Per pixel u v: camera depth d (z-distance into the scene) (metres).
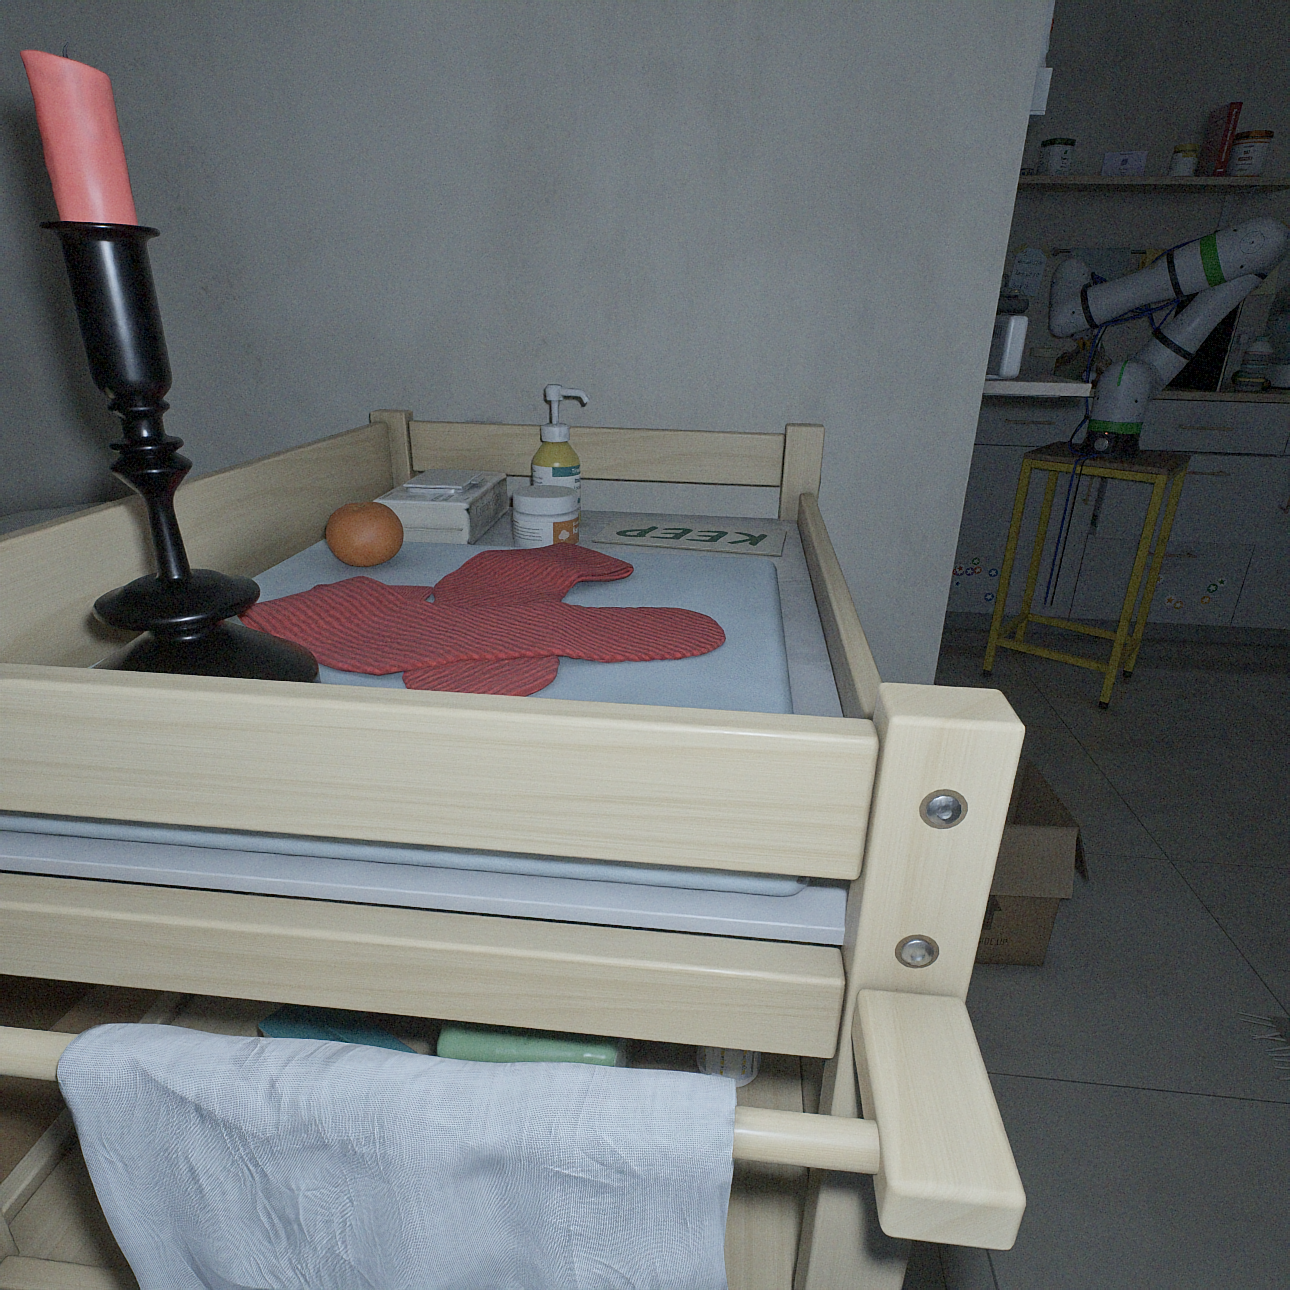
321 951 0.359
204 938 0.364
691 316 1.047
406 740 0.315
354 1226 0.305
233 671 0.447
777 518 1.134
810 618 0.709
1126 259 2.801
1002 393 1.067
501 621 0.579
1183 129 2.707
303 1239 0.312
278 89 0.998
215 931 0.362
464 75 0.972
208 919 0.363
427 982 0.360
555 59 0.957
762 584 0.703
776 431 1.090
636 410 1.099
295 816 0.335
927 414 1.062
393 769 0.321
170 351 1.134
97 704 0.324
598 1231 0.289
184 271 1.092
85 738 0.331
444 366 1.103
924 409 1.060
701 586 0.694
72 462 1.212
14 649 0.517
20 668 0.335
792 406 1.076
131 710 0.324
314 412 1.146
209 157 1.035
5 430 1.204
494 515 0.976
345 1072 0.284
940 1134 0.269
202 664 0.442
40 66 0.349
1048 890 1.352
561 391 0.934
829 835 0.312
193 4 0.974
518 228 1.029
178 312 1.113
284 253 1.070
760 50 0.933
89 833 0.392
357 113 0.999
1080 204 2.818
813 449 1.005
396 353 1.103
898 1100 0.280
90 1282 0.496
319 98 0.997
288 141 1.019
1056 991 1.406
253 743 0.324
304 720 0.317
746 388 1.073
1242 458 2.585
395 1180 0.283
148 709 0.323
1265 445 2.614
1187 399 2.584
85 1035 0.295
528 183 1.009
